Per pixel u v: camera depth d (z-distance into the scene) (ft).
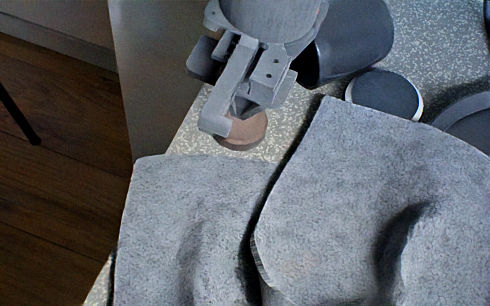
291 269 1.386
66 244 4.625
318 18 1.367
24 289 4.441
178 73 2.739
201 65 1.259
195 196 1.476
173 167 1.518
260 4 1.136
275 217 1.440
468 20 1.844
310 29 1.250
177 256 1.395
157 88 2.888
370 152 1.541
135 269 1.381
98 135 5.109
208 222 1.417
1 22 5.465
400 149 1.517
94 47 5.255
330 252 1.410
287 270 1.384
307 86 1.647
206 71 1.253
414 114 1.599
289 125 1.626
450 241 1.362
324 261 1.399
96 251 4.610
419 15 1.844
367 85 1.637
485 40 1.808
